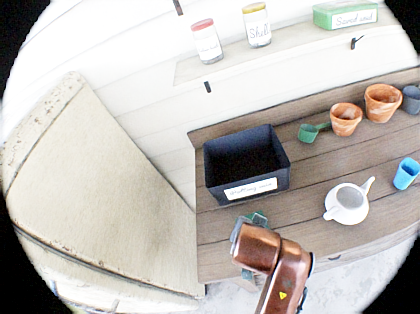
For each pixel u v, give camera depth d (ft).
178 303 2.752
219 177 2.598
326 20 1.709
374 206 1.852
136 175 2.776
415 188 1.788
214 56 1.901
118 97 2.635
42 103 1.570
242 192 2.226
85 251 1.578
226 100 2.838
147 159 3.228
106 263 1.761
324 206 2.039
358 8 1.577
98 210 1.895
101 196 1.997
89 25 1.959
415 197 1.728
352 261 3.128
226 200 2.328
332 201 1.825
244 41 2.173
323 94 2.801
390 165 2.080
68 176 1.655
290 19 2.168
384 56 2.513
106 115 2.462
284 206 2.185
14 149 1.197
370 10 1.579
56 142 1.616
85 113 2.085
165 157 3.567
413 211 1.648
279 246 0.992
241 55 1.901
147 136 3.192
